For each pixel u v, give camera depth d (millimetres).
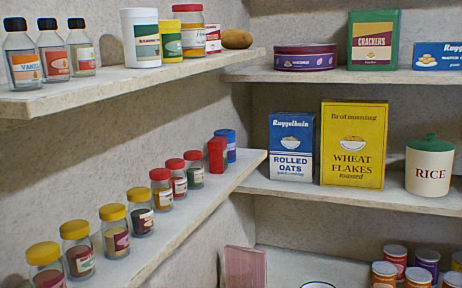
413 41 1350
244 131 1550
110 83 569
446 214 1163
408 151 1253
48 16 668
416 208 1188
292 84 1530
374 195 1264
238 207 1543
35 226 671
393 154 1465
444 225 1466
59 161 709
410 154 1245
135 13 705
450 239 1471
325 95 1497
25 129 641
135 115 905
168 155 1046
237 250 1290
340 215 1595
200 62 819
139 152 928
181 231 792
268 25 1505
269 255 1660
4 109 459
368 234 1575
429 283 1291
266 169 1522
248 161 1173
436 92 1365
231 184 1016
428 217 1478
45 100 467
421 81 1098
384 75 1130
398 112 1423
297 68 1270
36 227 673
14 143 624
